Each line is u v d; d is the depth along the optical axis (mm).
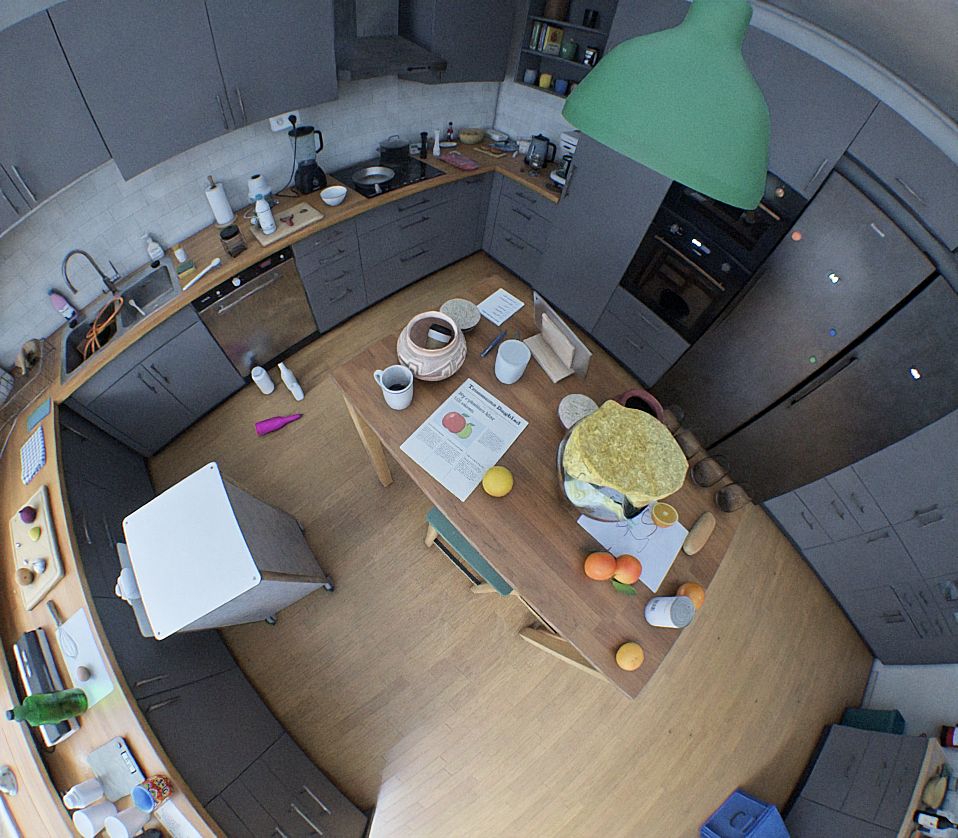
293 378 1997
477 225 2494
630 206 1575
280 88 1020
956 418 620
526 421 923
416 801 1048
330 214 1580
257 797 633
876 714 883
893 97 462
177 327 1325
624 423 631
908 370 765
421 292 2575
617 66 217
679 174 236
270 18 733
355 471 1872
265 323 1772
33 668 405
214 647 1153
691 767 1127
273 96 1030
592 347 2483
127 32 431
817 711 1189
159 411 1520
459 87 1888
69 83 407
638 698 1369
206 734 707
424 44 1284
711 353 1677
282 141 1465
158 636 657
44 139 461
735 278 1349
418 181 1805
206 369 1634
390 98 1672
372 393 923
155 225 1260
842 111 535
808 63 515
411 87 1687
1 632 440
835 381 1114
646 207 1508
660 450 609
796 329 1186
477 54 1448
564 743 1249
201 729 707
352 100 1533
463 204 2203
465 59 1441
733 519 836
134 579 716
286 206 1615
